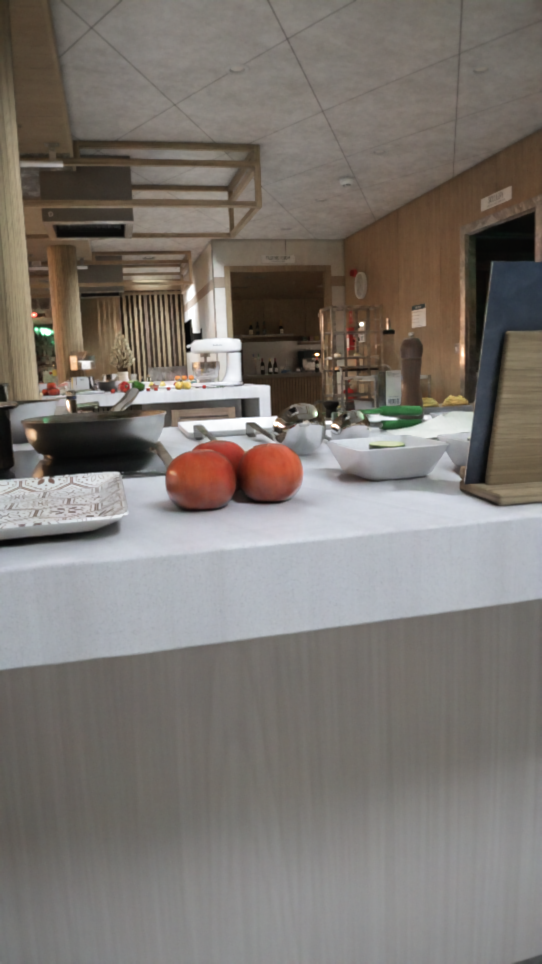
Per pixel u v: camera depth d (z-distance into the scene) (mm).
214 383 4909
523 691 931
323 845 896
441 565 549
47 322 11362
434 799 926
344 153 4735
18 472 921
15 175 2337
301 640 838
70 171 4497
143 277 10595
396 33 2973
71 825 807
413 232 6258
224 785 846
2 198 2286
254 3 2675
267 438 1247
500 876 980
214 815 850
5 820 786
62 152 4102
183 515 616
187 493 614
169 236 5439
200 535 539
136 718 804
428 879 948
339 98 3723
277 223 7022
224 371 8019
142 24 2801
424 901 954
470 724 919
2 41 2238
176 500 626
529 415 612
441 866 950
